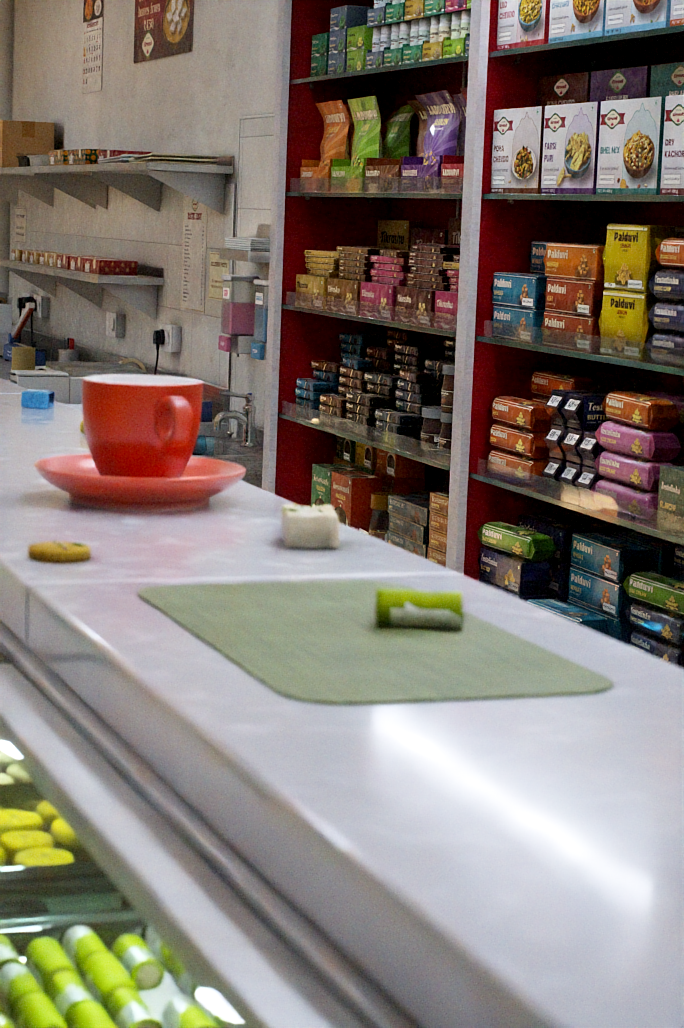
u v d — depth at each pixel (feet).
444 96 13.538
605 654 3.651
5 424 7.052
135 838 2.986
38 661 4.039
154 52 22.830
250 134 19.723
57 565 4.334
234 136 20.244
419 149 14.485
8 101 29.904
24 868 4.390
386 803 2.669
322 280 15.466
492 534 12.701
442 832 2.552
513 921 2.237
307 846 2.601
